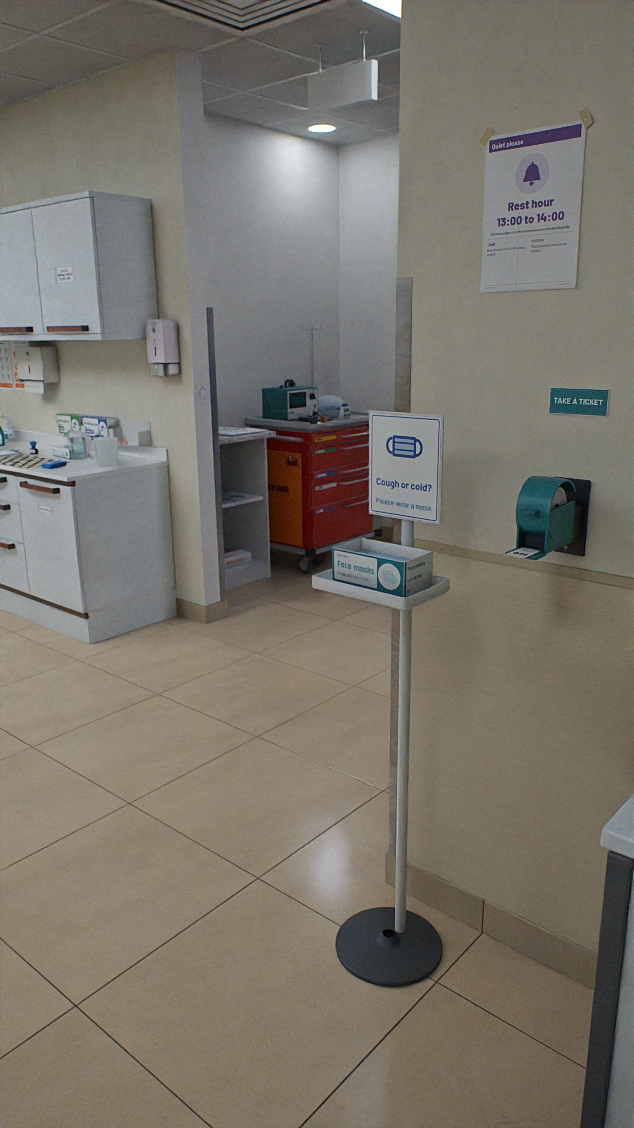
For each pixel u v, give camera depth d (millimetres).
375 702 3423
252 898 2253
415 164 1765
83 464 4199
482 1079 1702
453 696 2014
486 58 1614
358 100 3499
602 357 1595
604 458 1636
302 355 5657
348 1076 1714
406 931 2097
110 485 4028
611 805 1796
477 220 1701
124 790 2792
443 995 1917
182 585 4427
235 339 5168
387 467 1782
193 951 2064
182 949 2071
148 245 3953
